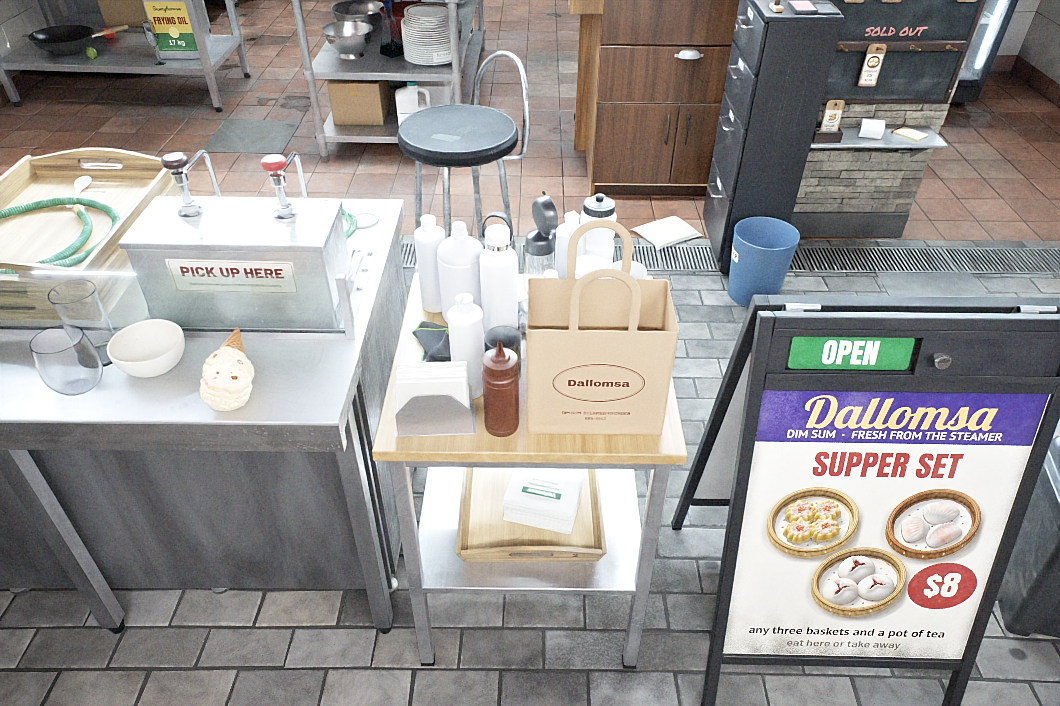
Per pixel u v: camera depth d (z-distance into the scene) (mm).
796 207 3275
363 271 1589
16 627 1910
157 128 4166
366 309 1496
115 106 4384
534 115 4373
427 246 1530
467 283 1517
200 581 1856
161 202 1431
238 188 3660
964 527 1519
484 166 3871
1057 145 4088
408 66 3672
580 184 3731
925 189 3710
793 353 1360
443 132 2264
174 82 4680
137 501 1667
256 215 1399
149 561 1804
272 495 1652
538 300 1357
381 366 1663
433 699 1770
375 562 1692
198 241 1328
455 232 1482
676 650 1867
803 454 1449
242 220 1385
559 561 1678
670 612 1945
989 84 4759
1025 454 1445
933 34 2809
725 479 1913
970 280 3111
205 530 1730
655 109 3318
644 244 3310
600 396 1304
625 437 1359
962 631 1636
